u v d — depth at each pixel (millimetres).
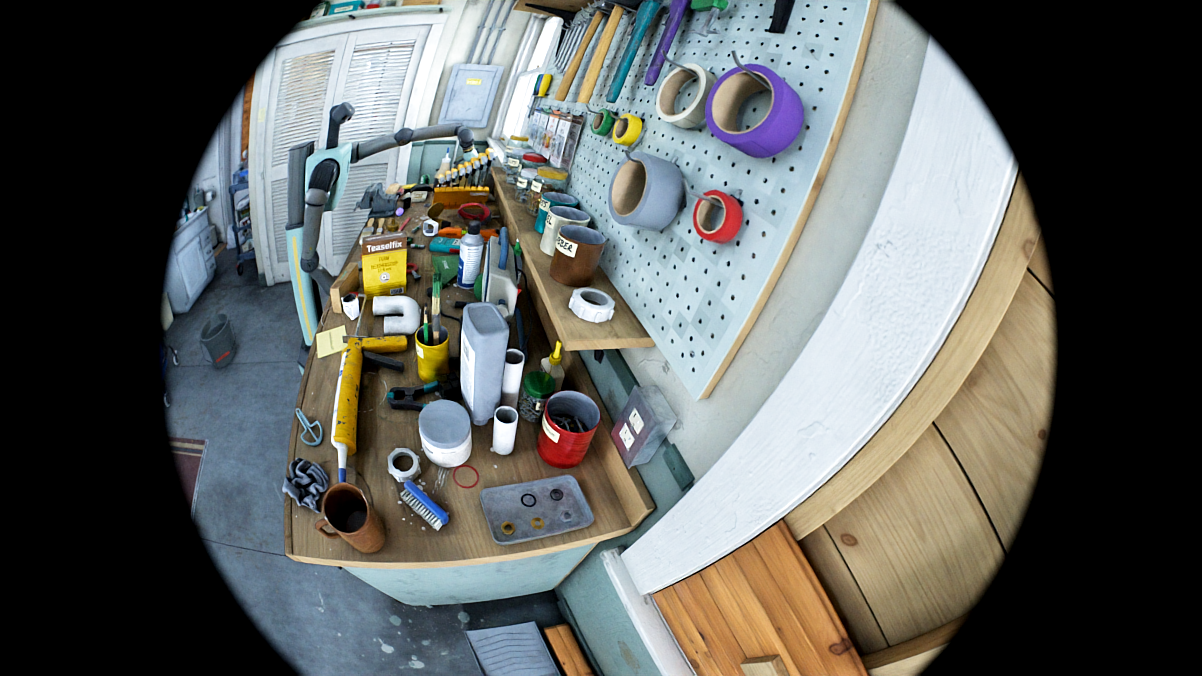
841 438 235
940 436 188
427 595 674
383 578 483
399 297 739
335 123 762
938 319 151
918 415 191
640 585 521
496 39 1458
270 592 480
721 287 359
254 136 880
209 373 916
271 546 638
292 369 1350
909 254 168
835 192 237
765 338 336
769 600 296
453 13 1130
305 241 840
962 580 110
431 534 419
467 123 1823
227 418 865
